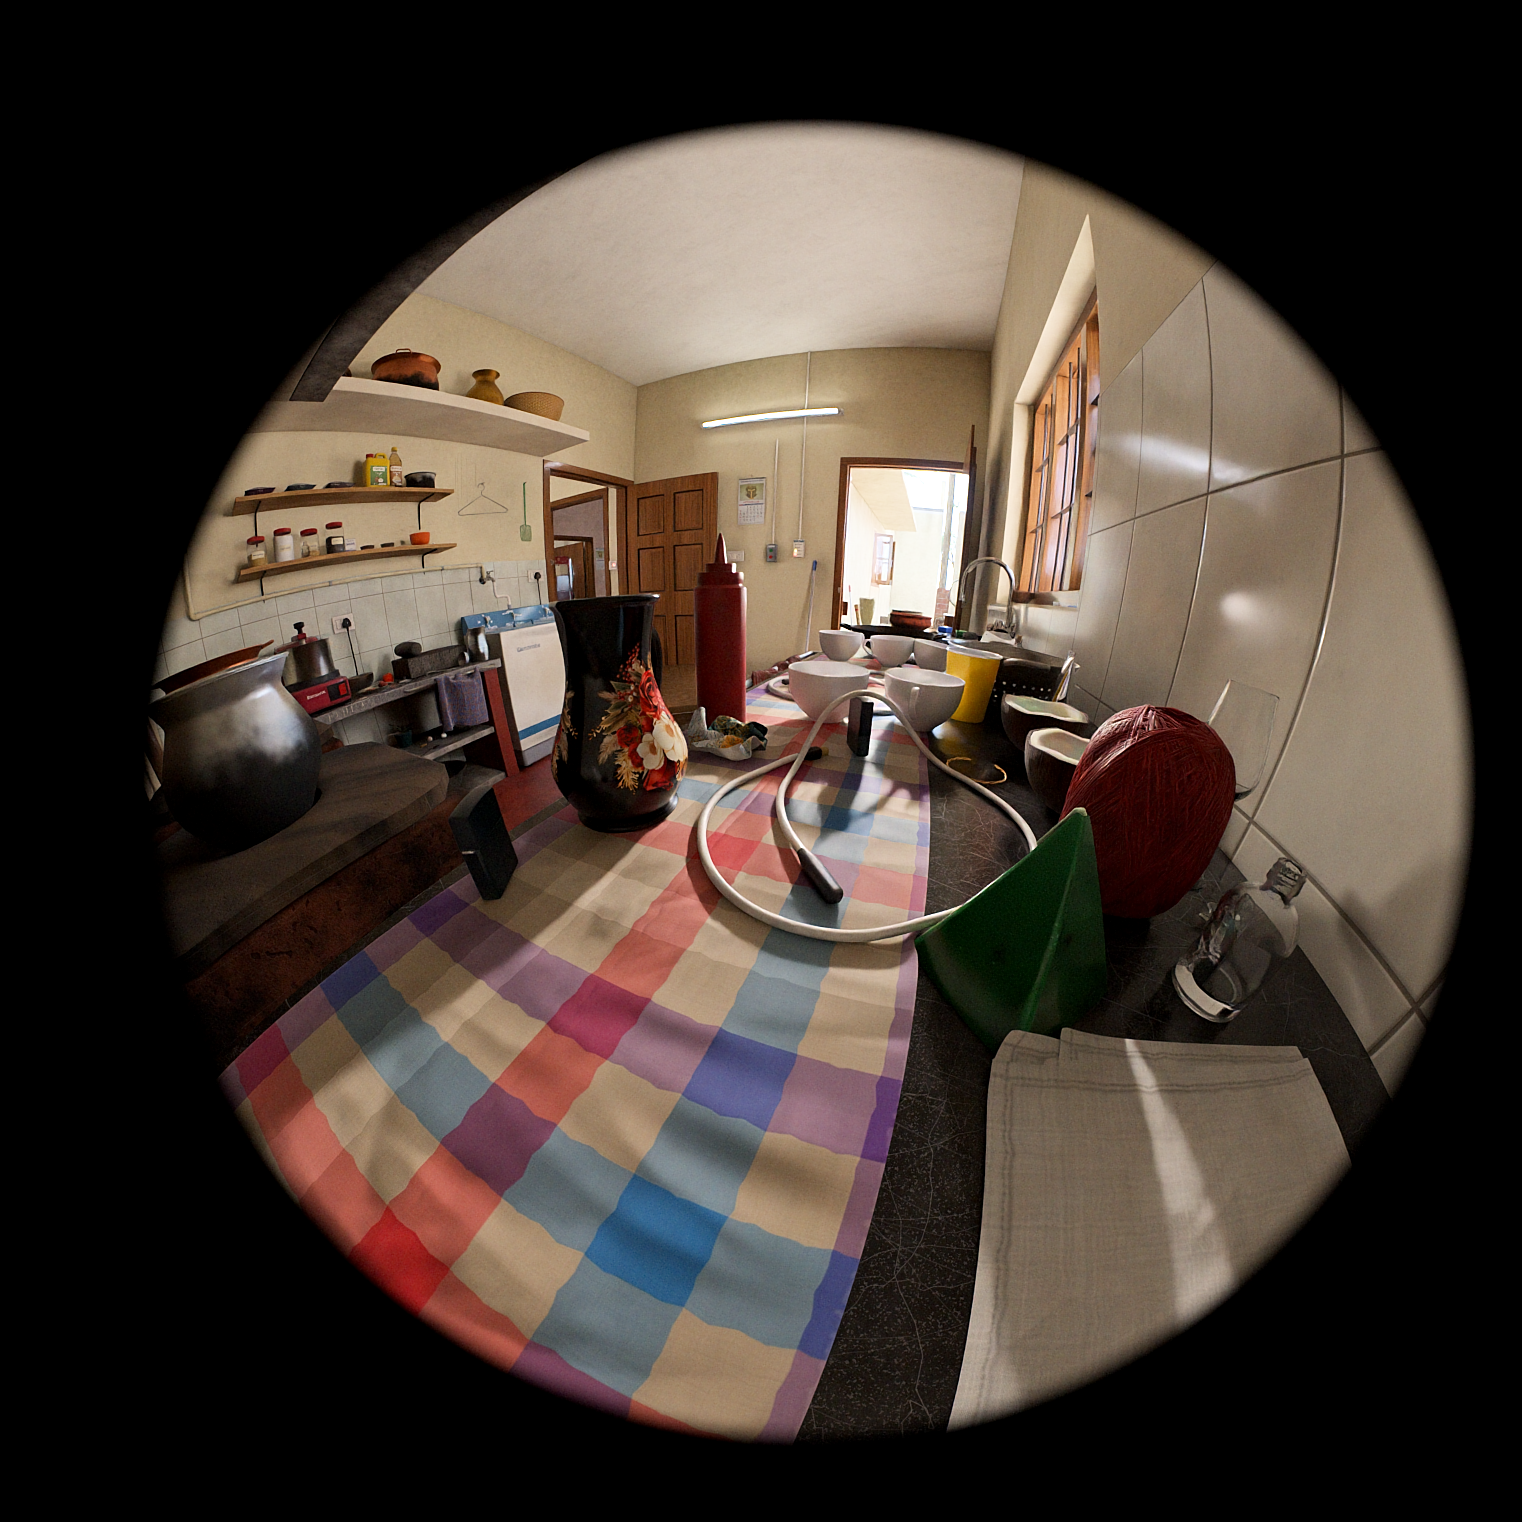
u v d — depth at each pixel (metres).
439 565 1.708
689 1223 0.078
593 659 0.209
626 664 0.222
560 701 2.392
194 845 0.170
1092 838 0.131
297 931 0.207
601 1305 0.050
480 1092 0.099
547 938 0.171
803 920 0.199
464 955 0.151
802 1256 0.072
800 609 3.228
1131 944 0.179
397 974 0.130
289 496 0.689
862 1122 0.111
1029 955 0.134
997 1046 0.132
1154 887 0.165
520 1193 0.073
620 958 0.167
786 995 0.159
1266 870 0.201
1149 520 0.396
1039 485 1.397
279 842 0.223
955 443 2.323
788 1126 0.109
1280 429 0.140
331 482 0.852
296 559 0.831
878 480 3.652
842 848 0.257
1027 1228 0.072
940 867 0.244
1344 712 0.138
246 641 0.779
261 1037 0.071
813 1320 0.055
